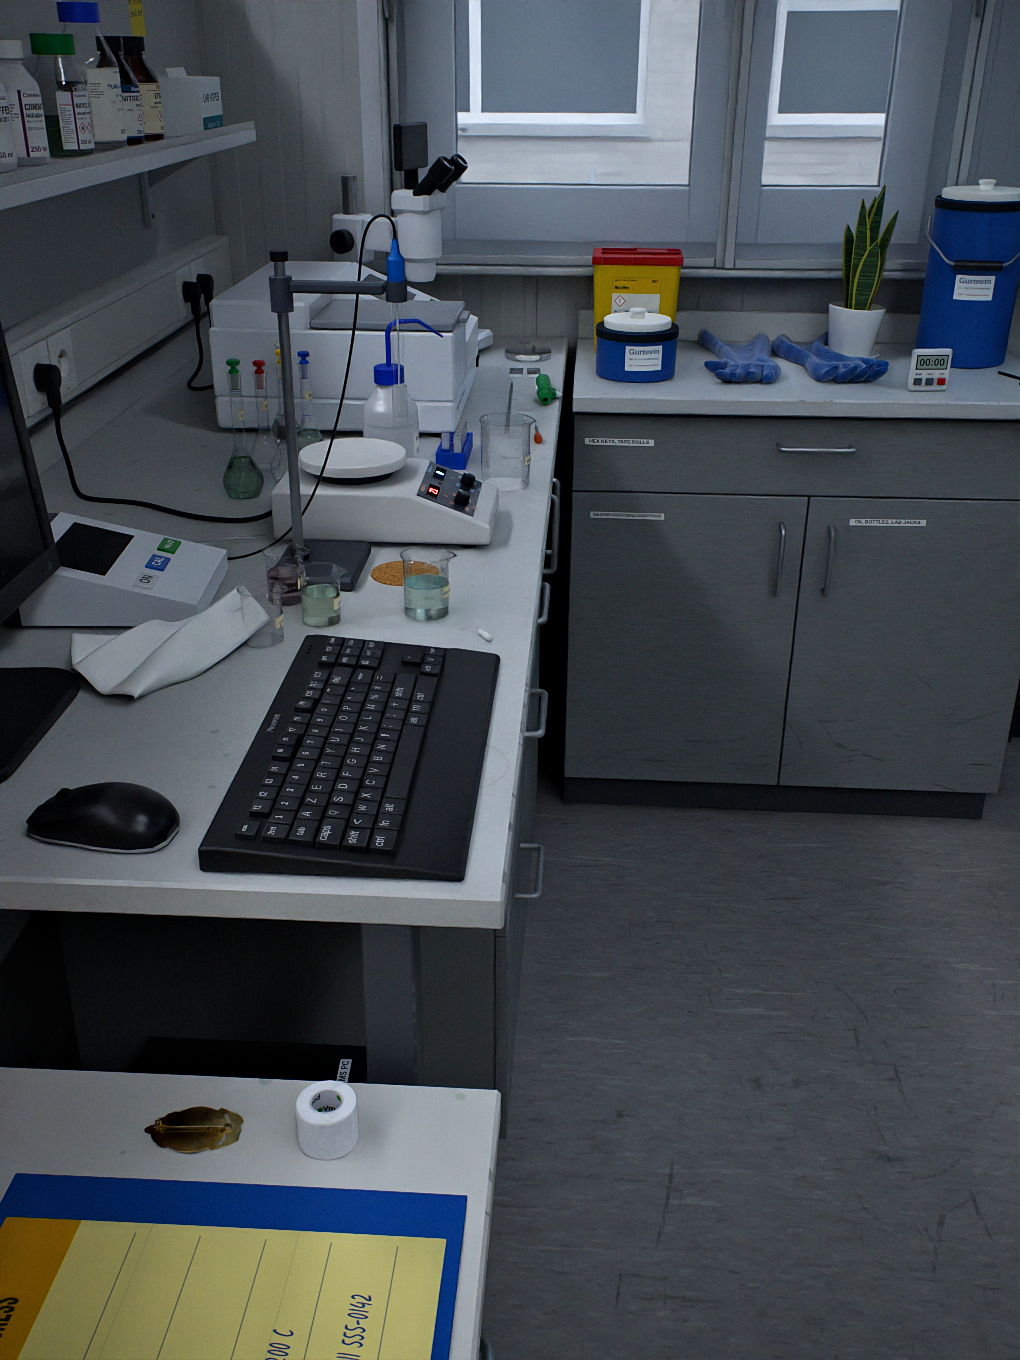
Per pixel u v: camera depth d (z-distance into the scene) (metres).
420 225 2.518
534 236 2.698
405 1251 0.874
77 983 1.745
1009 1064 2.118
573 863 2.626
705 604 2.547
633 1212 1.845
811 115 2.558
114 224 2.223
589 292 2.818
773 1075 2.090
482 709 1.223
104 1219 0.901
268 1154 0.956
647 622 2.571
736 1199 1.867
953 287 2.512
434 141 2.634
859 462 2.409
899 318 2.759
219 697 1.262
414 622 1.429
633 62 2.551
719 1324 1.687
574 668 2.624
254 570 1.569
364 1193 0.921
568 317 2.843
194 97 2.164
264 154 2.745
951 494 2.424
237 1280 0.853
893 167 2.588
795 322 2.776
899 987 2.287
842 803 2.791
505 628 1.415
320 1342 0.812
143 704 1.248
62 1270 0.861
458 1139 0.969
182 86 2.158
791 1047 2.148
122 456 1.999
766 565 2.505
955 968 2.335
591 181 2.646
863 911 2.486
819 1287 1.738
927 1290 1.737
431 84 2.591
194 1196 0.918
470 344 2.312
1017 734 3.116
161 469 1.939
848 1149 1.953
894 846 2.689
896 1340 1.671
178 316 2.409
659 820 2.774
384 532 1.626
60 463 1.963
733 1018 2.210
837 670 2.588
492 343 2.713
